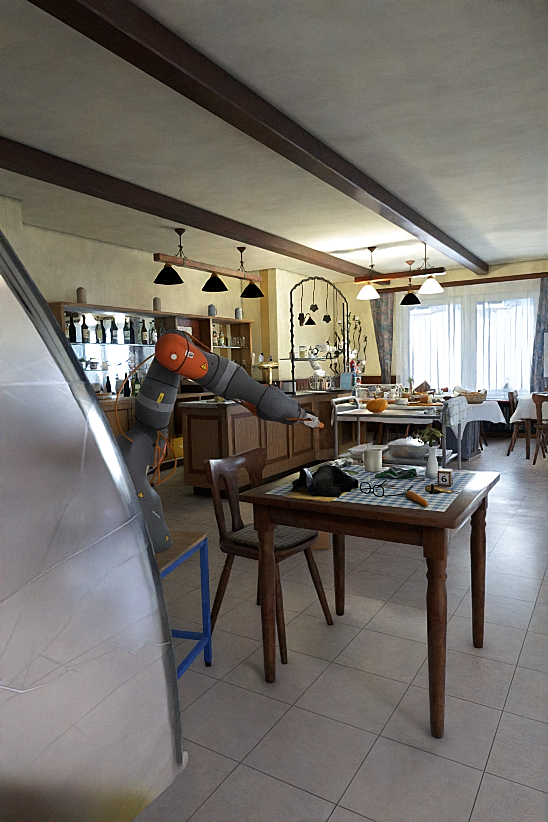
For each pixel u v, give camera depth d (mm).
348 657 2295
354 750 1743
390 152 3846
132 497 127
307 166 3685
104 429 119
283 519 2022
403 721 1877
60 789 110
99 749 118
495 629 2499
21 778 102
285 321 8529
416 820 1471
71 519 111
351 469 2480
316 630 2536
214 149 3707
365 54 2616
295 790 1586
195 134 3460
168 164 3956
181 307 7431
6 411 98
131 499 126
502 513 4374
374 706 1963
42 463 105
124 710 124
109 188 4138
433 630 1751
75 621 112
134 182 4317
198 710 1969
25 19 2286
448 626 2539
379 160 3992
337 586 2662
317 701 2002
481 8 2297
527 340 8173
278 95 2990
